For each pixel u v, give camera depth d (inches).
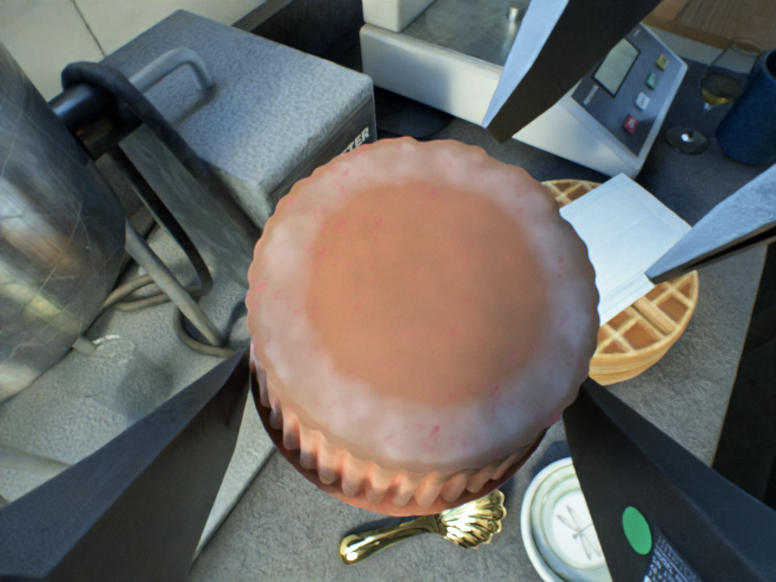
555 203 3.00
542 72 3.79
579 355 2.66
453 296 2.74
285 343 2.61
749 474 44.34
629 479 3.08
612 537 3.27
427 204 2.95
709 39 30.73
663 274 3.09
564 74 4.01
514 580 12.35
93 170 8.24
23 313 6.56
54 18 14.48
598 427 3.44
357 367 2.58
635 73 19.19
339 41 25.63
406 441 2.46
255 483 13.82
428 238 2.87
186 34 12.46
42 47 14.58
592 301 2.77
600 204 15.19
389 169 3.02
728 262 17.42
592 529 12.63
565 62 3.91
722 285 16.90
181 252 17.38
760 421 46.95
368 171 3.01
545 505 12.94
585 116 17.35
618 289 13.47
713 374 15.16
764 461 44.90
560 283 2.80
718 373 15.17
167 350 15.30
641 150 17.91
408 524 12.86
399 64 20.14
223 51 11.96
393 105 22.62
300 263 2.77
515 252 2.86
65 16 14.72
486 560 12.62
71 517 2.21
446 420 2.50
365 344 2.63
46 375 14.94
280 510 13.42
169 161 11.04
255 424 13.96
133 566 2.54
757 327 22.17
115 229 8.34
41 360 7.17
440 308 2.72
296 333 2.63
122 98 8.50
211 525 12.55
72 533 2.12
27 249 6.34
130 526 2.48
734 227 2.75
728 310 16.36
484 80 18.38
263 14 20.84
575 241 2.90
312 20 23.22
